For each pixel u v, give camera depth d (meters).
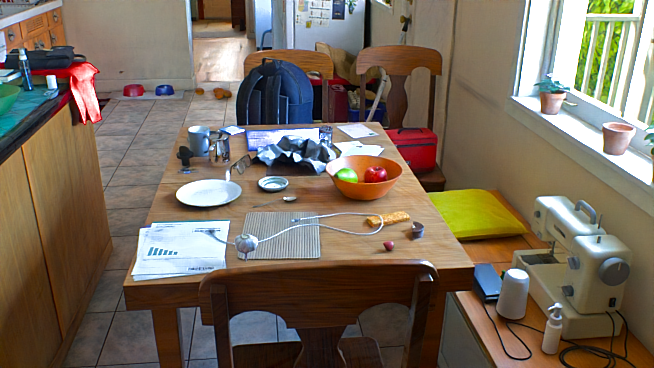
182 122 4.974
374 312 2.498
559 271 1.793
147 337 2.329
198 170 1.992
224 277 0.972
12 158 1.809
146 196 3.575
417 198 1.795
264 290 0.988
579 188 1.911
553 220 1.722
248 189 1.848
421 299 1.017
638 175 1.577
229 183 1.847
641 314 1.613
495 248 2.093
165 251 1.477
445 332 2.014
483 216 2.140
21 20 4.544
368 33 5.418
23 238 1.871
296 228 1.598
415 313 1.035
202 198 1.767
